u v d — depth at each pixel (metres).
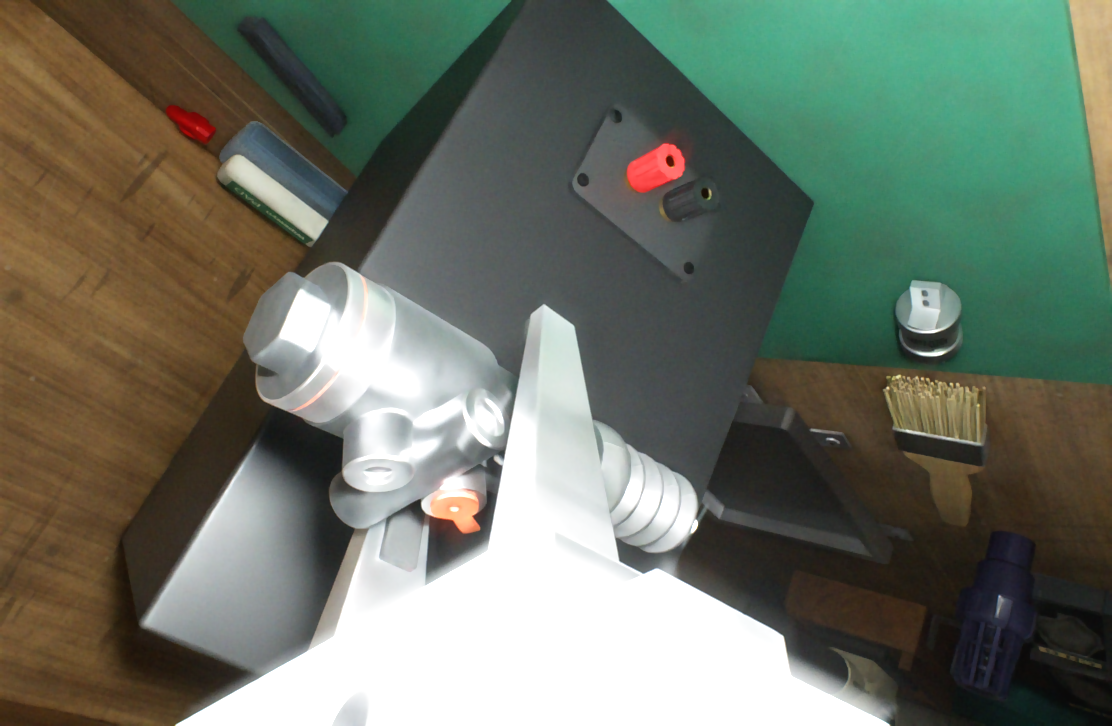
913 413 0.468
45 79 0.527
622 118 0.295
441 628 0.055
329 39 0.404
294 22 0.404
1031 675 0.964
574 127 0.286
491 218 0.264
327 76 0.436
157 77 0.538
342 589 0.122
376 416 0.111
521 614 0.052
